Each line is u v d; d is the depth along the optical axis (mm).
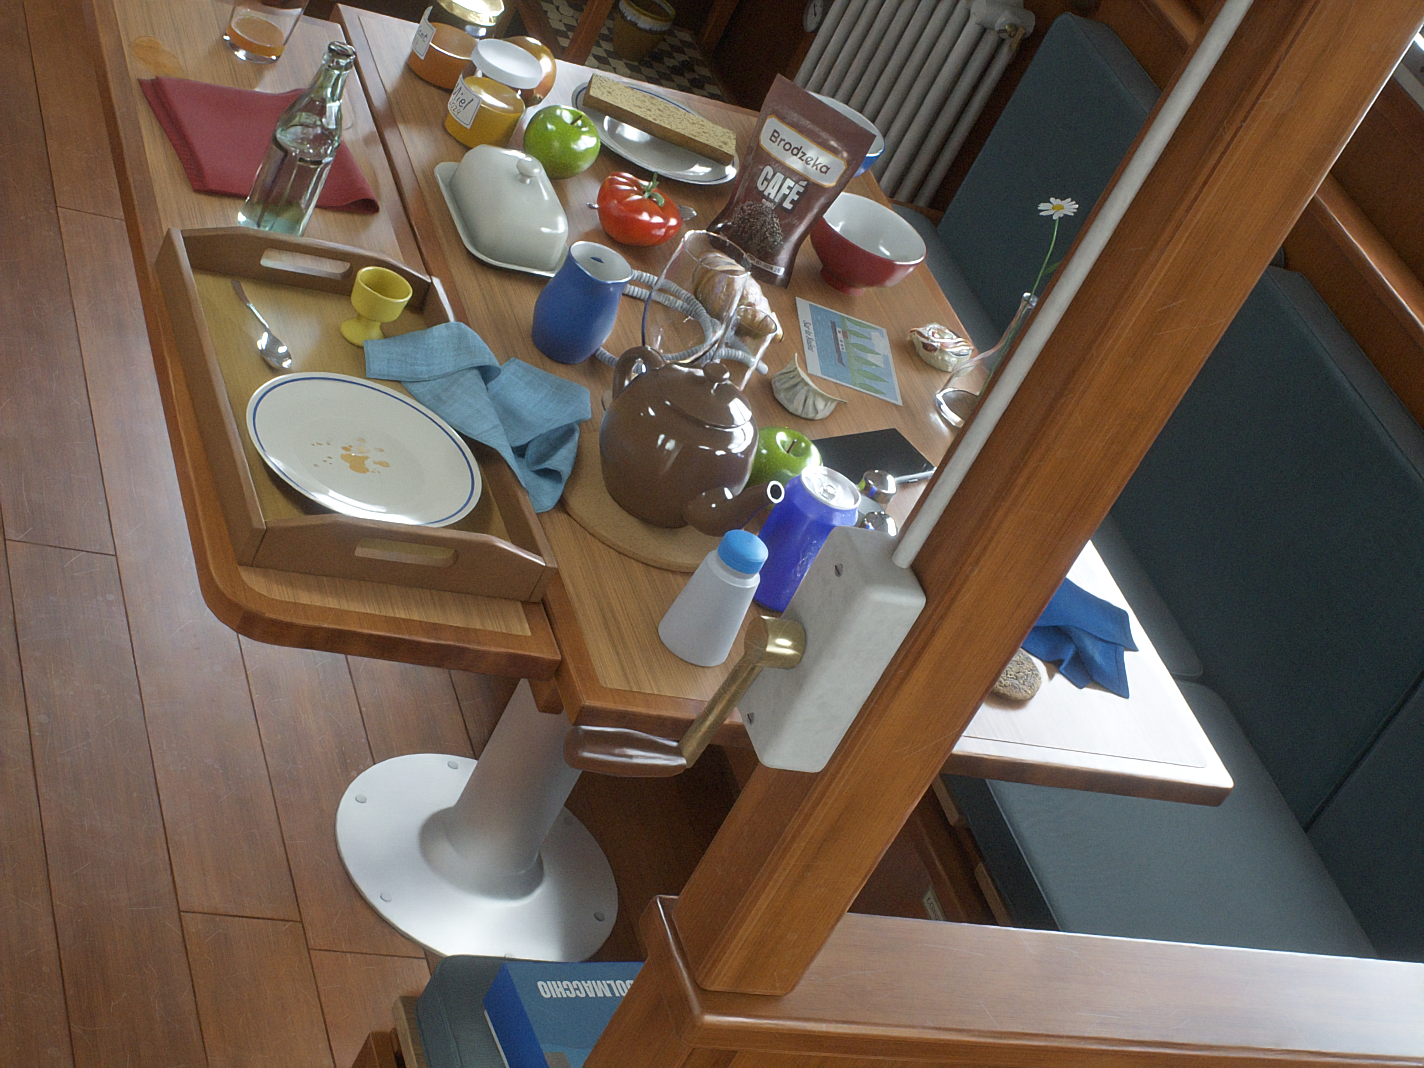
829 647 1123
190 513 2006
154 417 3349
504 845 2863
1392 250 3057
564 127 2635
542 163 2649
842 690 1138
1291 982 1466
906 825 2739
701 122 2843
